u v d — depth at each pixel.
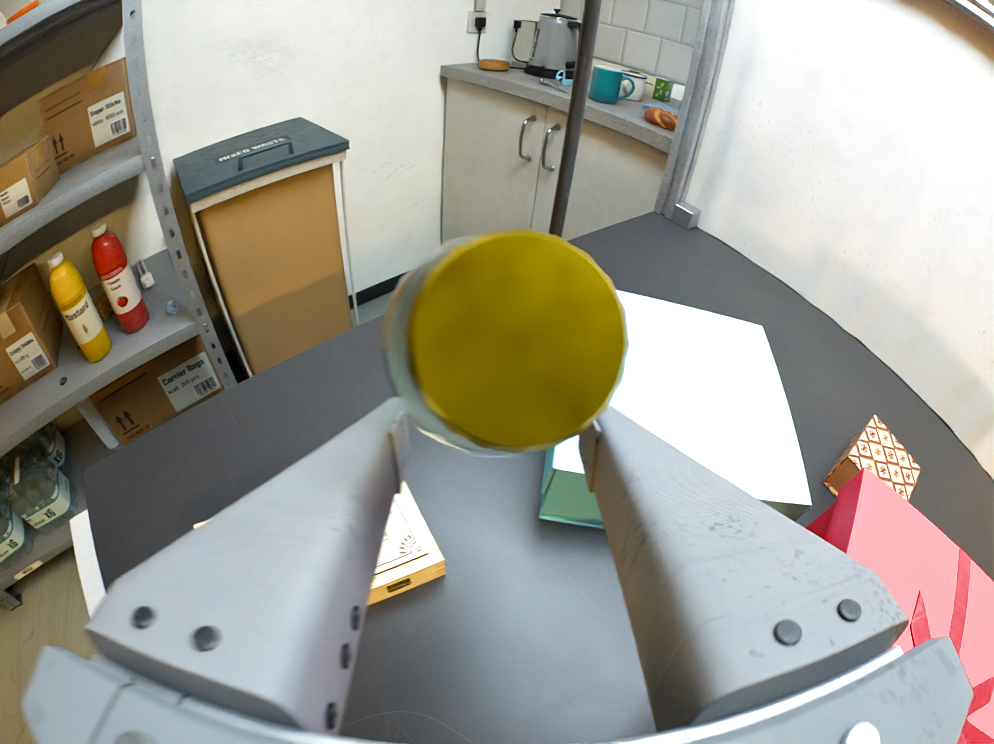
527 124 1.173
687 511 0.074
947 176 0.347
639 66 1.298
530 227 1.378
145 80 0.463
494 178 1.392
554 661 0.284
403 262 1.784
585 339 0.061
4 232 0.396
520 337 0.060
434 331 0.060
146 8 0.563
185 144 0.918
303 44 0.955
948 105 0.284
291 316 1.161
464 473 0.390
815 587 0.051
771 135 0.571
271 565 0.060
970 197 0.324
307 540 0.067
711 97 0.604
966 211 0.340
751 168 0.632
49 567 0.818
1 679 0.448
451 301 0.060
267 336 1.142
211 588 0.053
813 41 0.416
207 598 0.051
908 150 0.385
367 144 1.334
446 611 0.306
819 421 0.463
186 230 1.080
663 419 0.344
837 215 0.542
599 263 0.637
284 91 1.023
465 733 0.242
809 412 0.472
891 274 0.501
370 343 0.489
